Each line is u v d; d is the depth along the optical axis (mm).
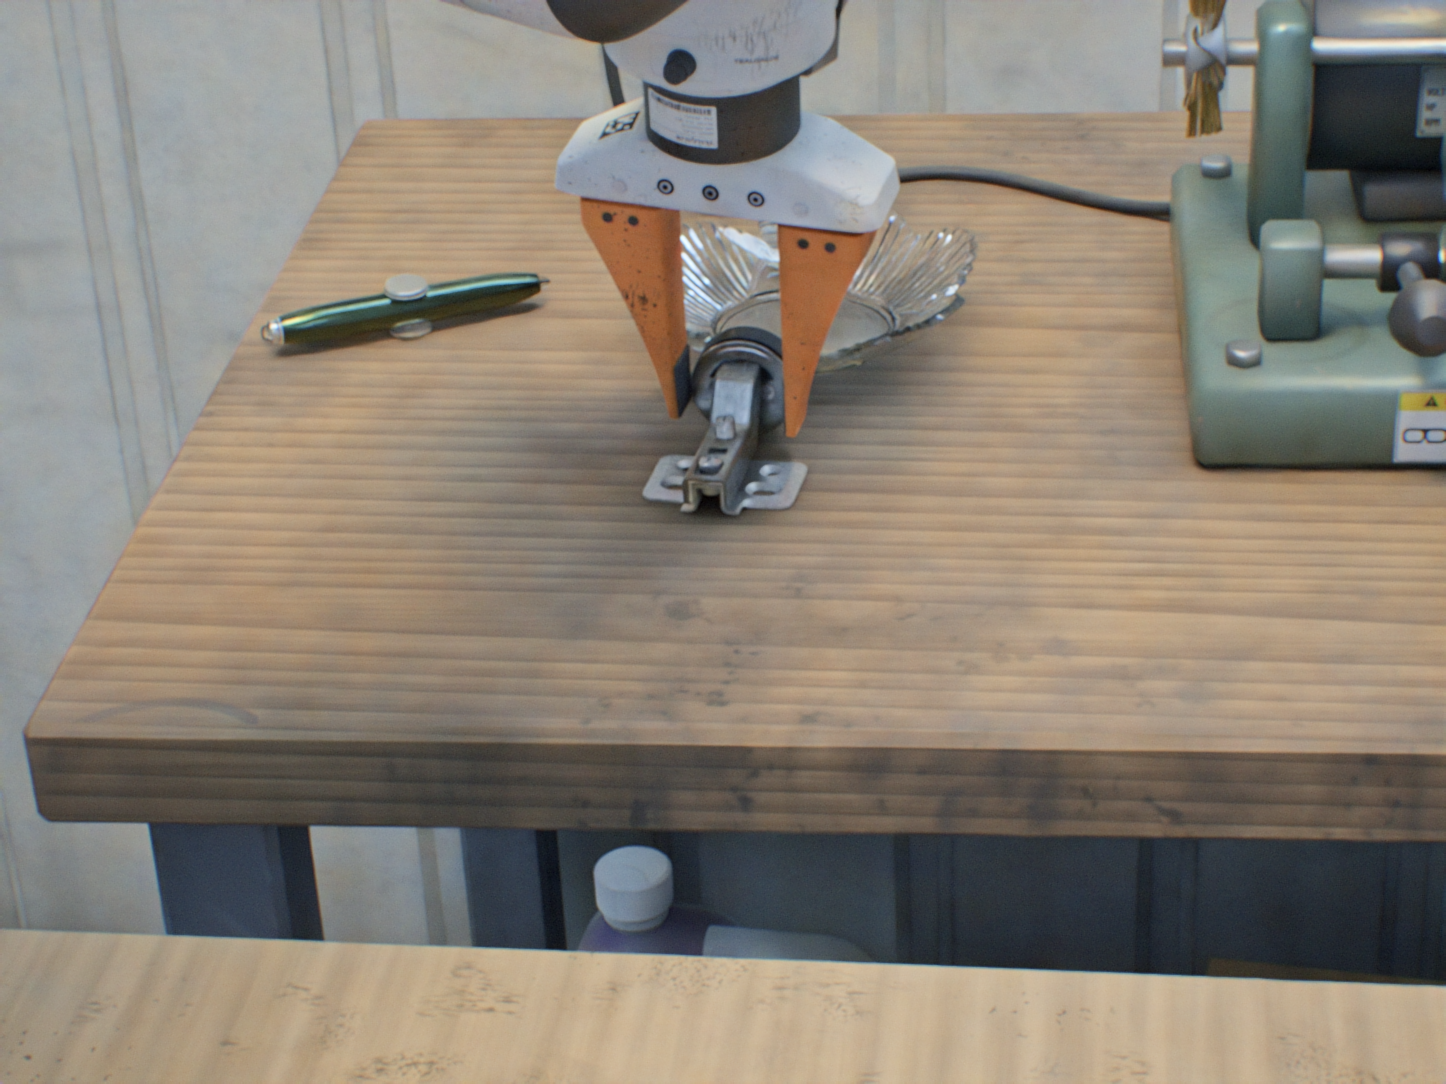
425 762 1043
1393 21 1247
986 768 1023
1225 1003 823
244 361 1319
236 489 1208
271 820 1061
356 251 1425
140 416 1733
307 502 1195
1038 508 1163
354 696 1060
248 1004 842
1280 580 1104
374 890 1877
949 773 1025
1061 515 1157
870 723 1029
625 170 1128
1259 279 1198
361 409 1270
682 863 1856
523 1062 814
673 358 1194
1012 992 832
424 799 1051
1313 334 1186
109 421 1726
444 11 1584
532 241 1427
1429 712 1019
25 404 1726
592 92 1599
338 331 1319
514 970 851
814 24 1072
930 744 1021
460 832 1724
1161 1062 802
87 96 1637
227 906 1120
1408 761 1006
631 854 1635
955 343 1302
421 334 1330
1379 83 1249
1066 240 1399
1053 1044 811
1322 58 1238
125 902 1899
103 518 1759
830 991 836
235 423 1263
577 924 1875
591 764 1037
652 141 1116
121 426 1729
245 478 1216
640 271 1167
